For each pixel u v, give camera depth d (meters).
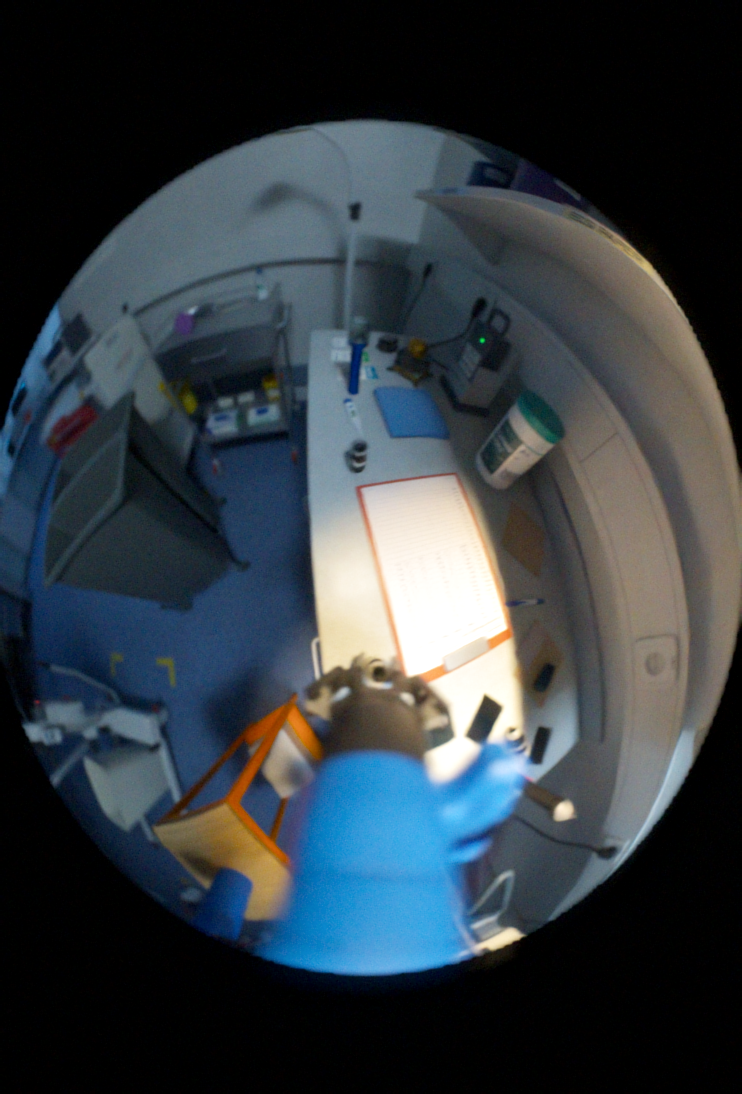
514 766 0.058
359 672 0.197
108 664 0.754
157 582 0.646
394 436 0.391
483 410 0.463
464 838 0.057
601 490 0.234
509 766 0.059
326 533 0.323
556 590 0.355
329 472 0.356
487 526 0.371
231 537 1.177
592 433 0.229
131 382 0.524
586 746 0.243
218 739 0.820
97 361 0.285
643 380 0.119
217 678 0.929
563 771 0.280
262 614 1.079
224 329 0.548
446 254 0.452
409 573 0.317
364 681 0.174
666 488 0.130
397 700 0.146
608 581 0.262
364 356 0.488
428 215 0.404
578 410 0.243
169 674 0.869
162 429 0.854
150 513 0.448
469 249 0.351
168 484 0.655
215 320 0.579
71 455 0.316
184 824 0.176
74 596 0.780
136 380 0.558
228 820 0.213
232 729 0.857
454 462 0.406
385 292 0.838
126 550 0.425
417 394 0.441
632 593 0.184
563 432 0.254
